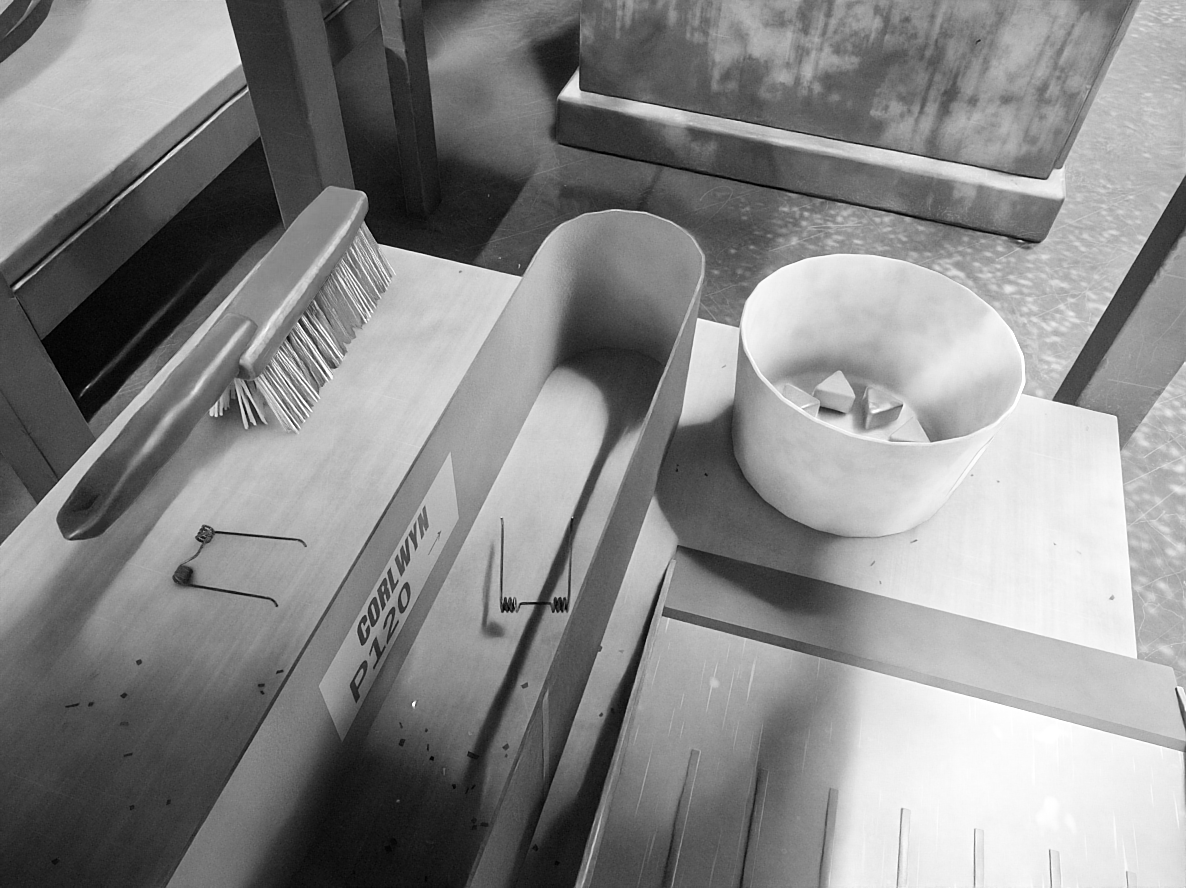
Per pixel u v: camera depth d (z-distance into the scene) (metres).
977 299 0.481
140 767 0.390
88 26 0.739
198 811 0.379
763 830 0.378
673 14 0.921
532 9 1.278
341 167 0.629
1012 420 0.543
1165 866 0.374
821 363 0.553
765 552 0.474
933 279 0.496
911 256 0.937
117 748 0.395
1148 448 0.774
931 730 0.409
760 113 0.968
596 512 0.487
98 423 0.751
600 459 0.511
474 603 0.448
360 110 1.086
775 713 0.412
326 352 0.541
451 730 0.405
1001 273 0.924
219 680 0.417
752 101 0.961
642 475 0.426
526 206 0.971
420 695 0.416
